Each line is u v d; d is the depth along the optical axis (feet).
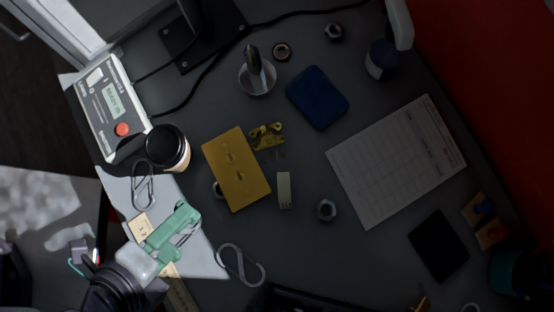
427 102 2.265
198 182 2.303
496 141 2.050
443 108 2.273
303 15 2.436
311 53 2.388
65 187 2.711
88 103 2.284
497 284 1.956
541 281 1.794
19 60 5.550
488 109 1.973
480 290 2.072
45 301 2.575
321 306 2.074
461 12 1.741
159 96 2.412
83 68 2.466
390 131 2.252
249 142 2.321
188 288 2.203
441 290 2.095
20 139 5.302
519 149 1.860
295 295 2.101
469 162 2.206
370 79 2.335
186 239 2.243
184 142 2.016
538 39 1.330
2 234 2.689
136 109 2.251
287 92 2.302
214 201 2.278
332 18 2.419
